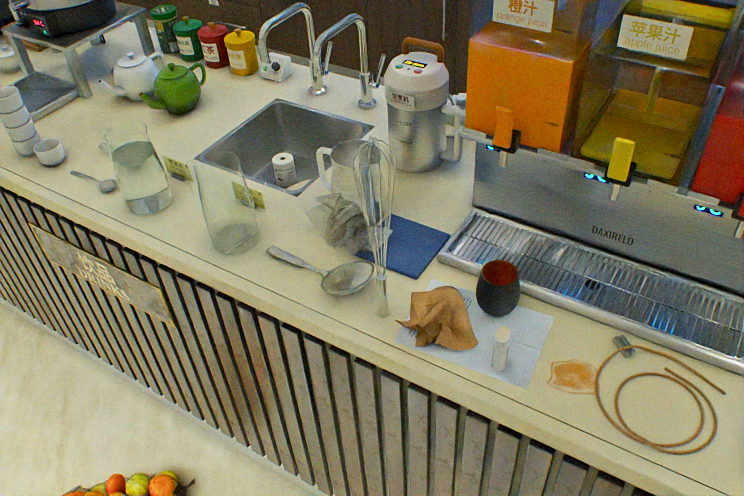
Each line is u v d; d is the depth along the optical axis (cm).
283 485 195.2
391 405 127.8
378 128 173.3
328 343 129.1
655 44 93.7
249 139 182.1
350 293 125.2
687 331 117.1
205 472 199.5
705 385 108.8
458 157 154.4
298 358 137.1
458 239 137.9
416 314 118.4
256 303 130.9
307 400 147.5
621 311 121.5
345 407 139.2
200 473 199.3
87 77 204.5
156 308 161.7
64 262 178.1
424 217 145.1
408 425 129.2
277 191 154.8
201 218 148.7
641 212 122.1
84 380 227.8
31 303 222.8
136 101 191.1
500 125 111.9
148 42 206.5
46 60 215.7
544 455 109.8
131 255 151.6
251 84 195.0
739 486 95.3
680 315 120.0
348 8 334.8
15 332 246.2
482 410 110.5
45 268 191.6
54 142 168.9
